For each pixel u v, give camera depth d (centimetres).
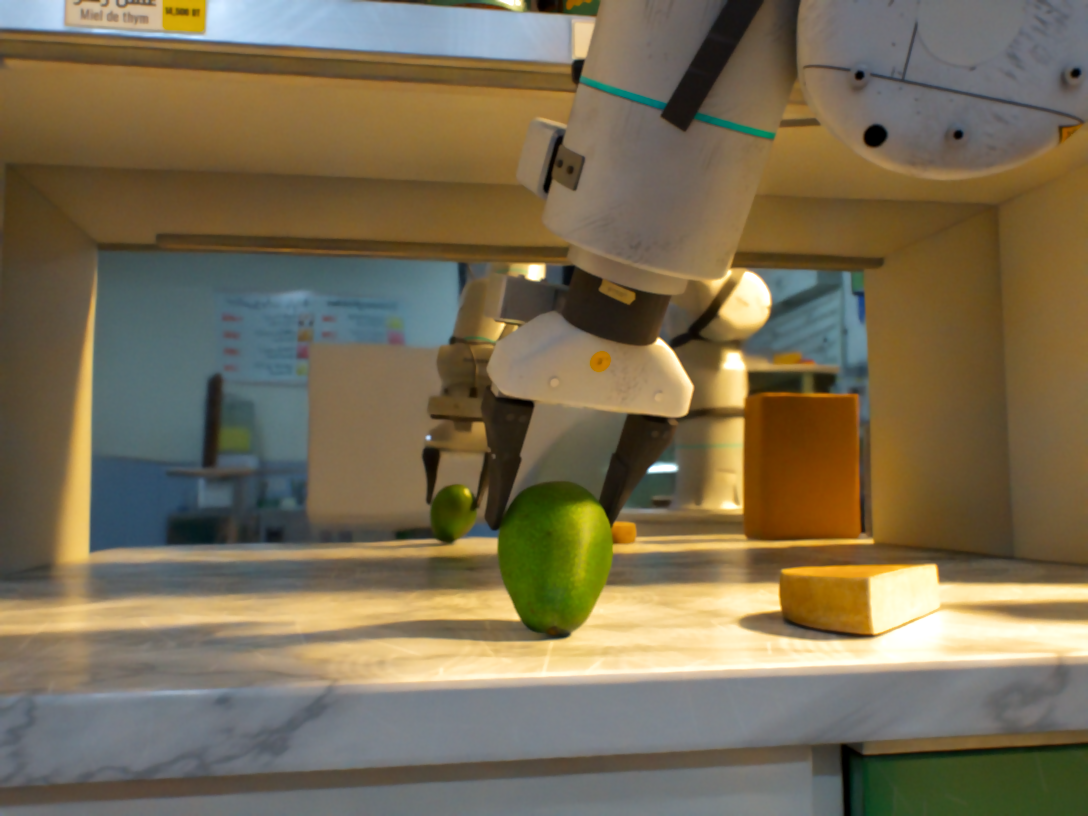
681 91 42.9
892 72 30.2
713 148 44.0
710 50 42.1
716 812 43.8
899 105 30.4
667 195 44.5
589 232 46.0
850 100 30.8
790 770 44.5
